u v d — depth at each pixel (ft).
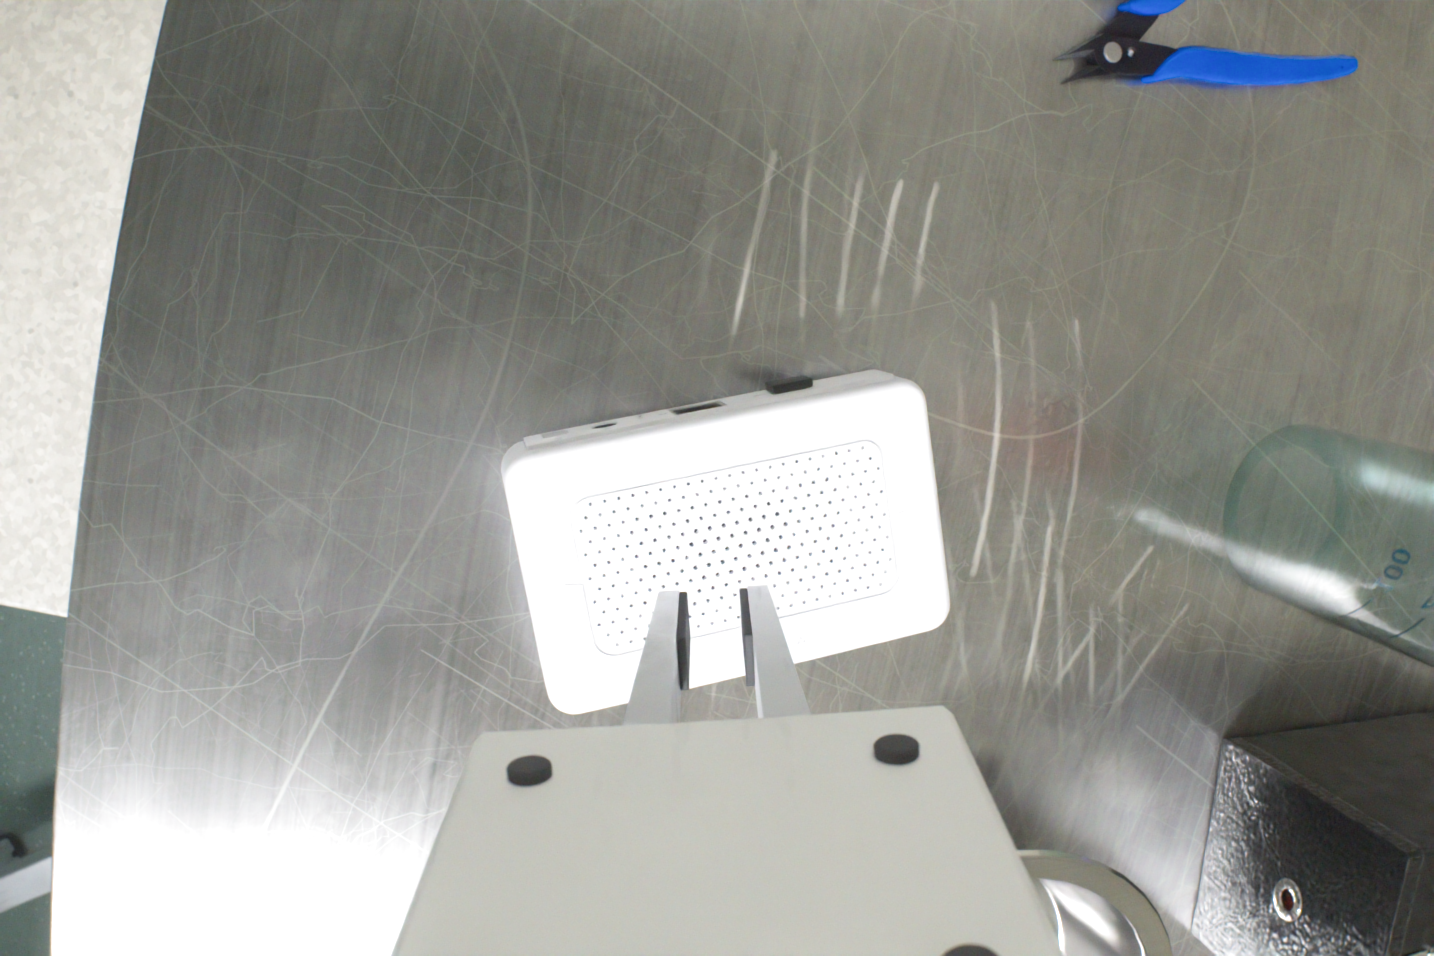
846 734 0.533
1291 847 1.328
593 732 0.551
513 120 1.157
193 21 1.071
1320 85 1.348
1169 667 1.437
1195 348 1.368
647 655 0.816
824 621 1.225
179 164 1.093
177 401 1.132
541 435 1.189
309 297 1.144
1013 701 1.395
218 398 1.141
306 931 1.255
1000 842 0.433
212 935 1.232
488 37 1.137
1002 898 0.398
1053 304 1.317
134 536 1.144
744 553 1.193
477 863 0.441
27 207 1.152
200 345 1.128
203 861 1.216
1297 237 1.374
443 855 0.448
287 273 1.135
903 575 1.236
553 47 1.153
